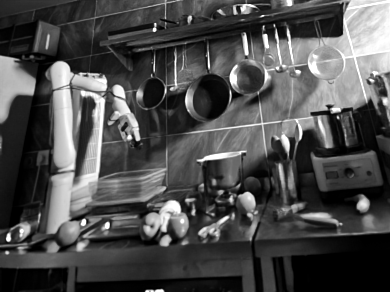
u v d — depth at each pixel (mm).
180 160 1499
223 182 1133
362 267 1092
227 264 813
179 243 861
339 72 1409
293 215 969
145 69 1746
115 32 1594
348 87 1457
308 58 1447
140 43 1668
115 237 957
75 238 974
